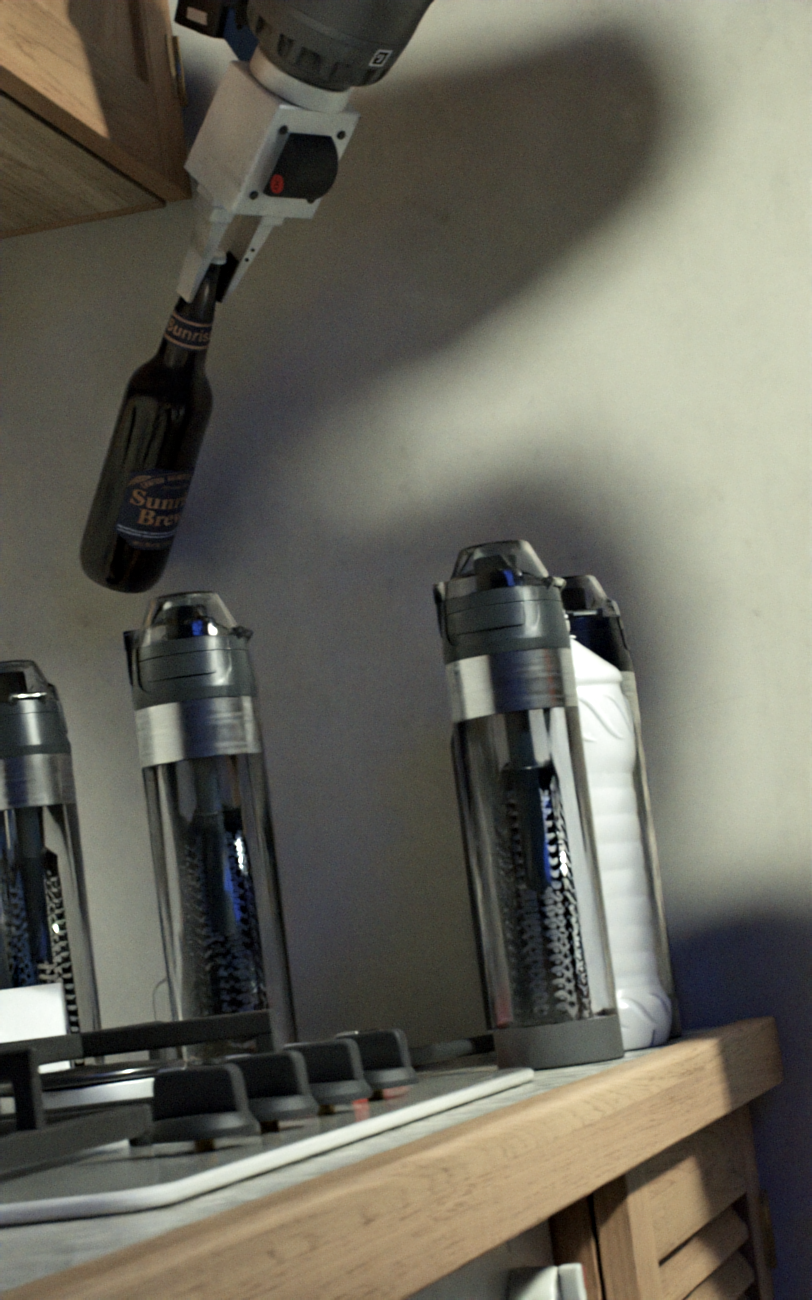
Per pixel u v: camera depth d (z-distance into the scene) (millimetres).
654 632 1962
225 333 2052
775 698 1939
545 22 2010
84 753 2057
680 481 1965
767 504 1949
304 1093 1149
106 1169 1038
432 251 2019
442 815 1990
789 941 1926
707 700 1950
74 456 2074
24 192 1973
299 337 2038
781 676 1939
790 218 1959
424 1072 1748
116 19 1951
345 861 2004
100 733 2055
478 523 1998
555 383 1991
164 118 2011
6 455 2087
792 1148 1916
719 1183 1748
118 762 2050
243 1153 1029
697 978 1939
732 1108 1671
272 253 2048
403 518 2011
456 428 2006
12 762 1846
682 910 1945
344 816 2007
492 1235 1066
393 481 2014
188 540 2048
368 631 2012
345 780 2008
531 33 2012
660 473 1969
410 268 2022
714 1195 1723
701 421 1964
